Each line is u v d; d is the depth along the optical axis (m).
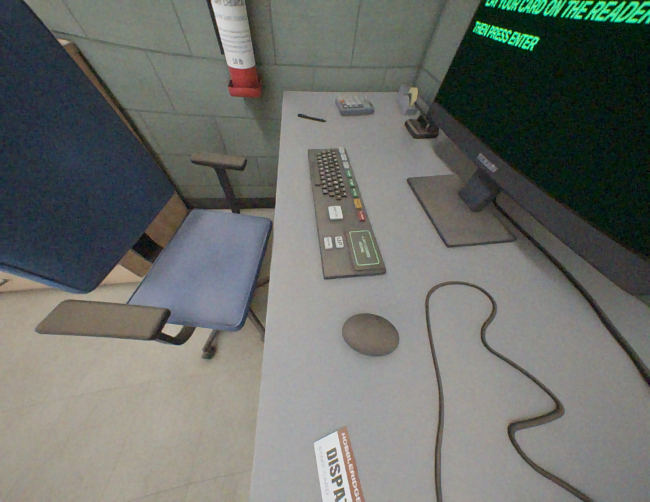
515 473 0.257
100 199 0.550
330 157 0.595
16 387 0.902
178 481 0.747
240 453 0.782
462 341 0.333
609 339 0.353
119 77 0.918
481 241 0.442
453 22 0.772
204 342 0.988
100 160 0.547
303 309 0.350
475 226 0.467
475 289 0.388
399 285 0.385
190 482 0.745
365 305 0.359
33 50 0.456
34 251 0.453
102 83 0.934
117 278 1.049
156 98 0.971
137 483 0.748
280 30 0.821
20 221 0.436
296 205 0.502
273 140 1.143
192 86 0.940
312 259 0.411
